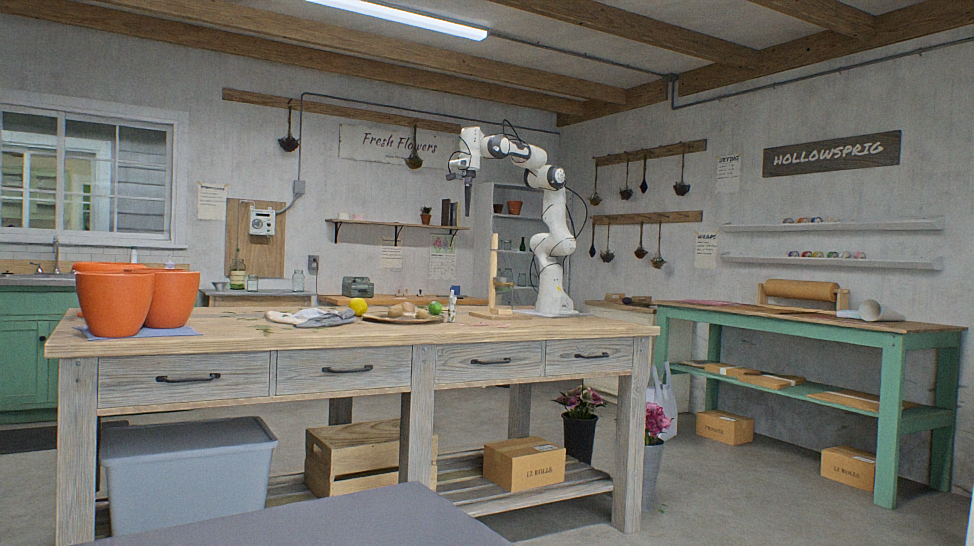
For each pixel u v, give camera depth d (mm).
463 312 3025
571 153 6404
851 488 3441
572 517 2903
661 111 5351
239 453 2220
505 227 6328
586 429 3371
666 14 3927
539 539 2664
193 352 1836
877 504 3214
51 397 4018
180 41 4431
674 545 2660
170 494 2127
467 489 2722
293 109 5237
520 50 4733
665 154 5274
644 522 2881
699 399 4945
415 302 5227
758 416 4490
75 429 1727
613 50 4645
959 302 3434
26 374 3953
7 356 3901
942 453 3452
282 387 1999
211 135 4956
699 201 4983
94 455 1752
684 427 4566
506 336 2363
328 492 2435
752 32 4170
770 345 4419
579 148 6294
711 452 3989
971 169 3398
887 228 3684
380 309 3002
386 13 3933
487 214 5926
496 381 2391
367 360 2134
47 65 4416
